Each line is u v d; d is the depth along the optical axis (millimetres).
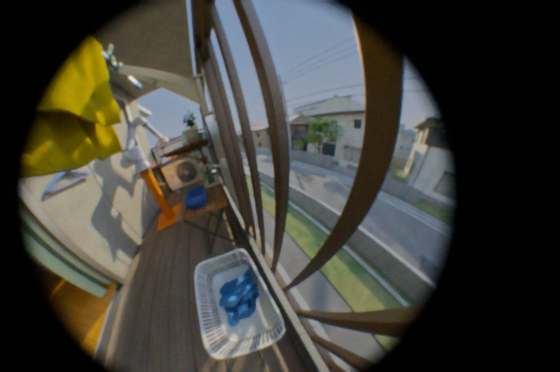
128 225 761
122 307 233
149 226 1118
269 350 133
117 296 286
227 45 74
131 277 467
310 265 104
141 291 384
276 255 249
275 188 148
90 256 246
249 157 203
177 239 840
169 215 1171
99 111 79
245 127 172
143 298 341
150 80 161
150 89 1001
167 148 1748
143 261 626
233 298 330
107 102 88
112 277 327
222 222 938
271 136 108
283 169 121
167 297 380
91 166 396
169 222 1092
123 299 286
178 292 417
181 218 458
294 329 173
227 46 76
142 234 931
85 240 252
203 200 500
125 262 534
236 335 211
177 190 1888
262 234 344
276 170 129
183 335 198
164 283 465
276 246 222
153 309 293
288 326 205
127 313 213
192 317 291
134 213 913
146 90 965
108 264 362
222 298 344
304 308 213
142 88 859
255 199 266
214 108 286
